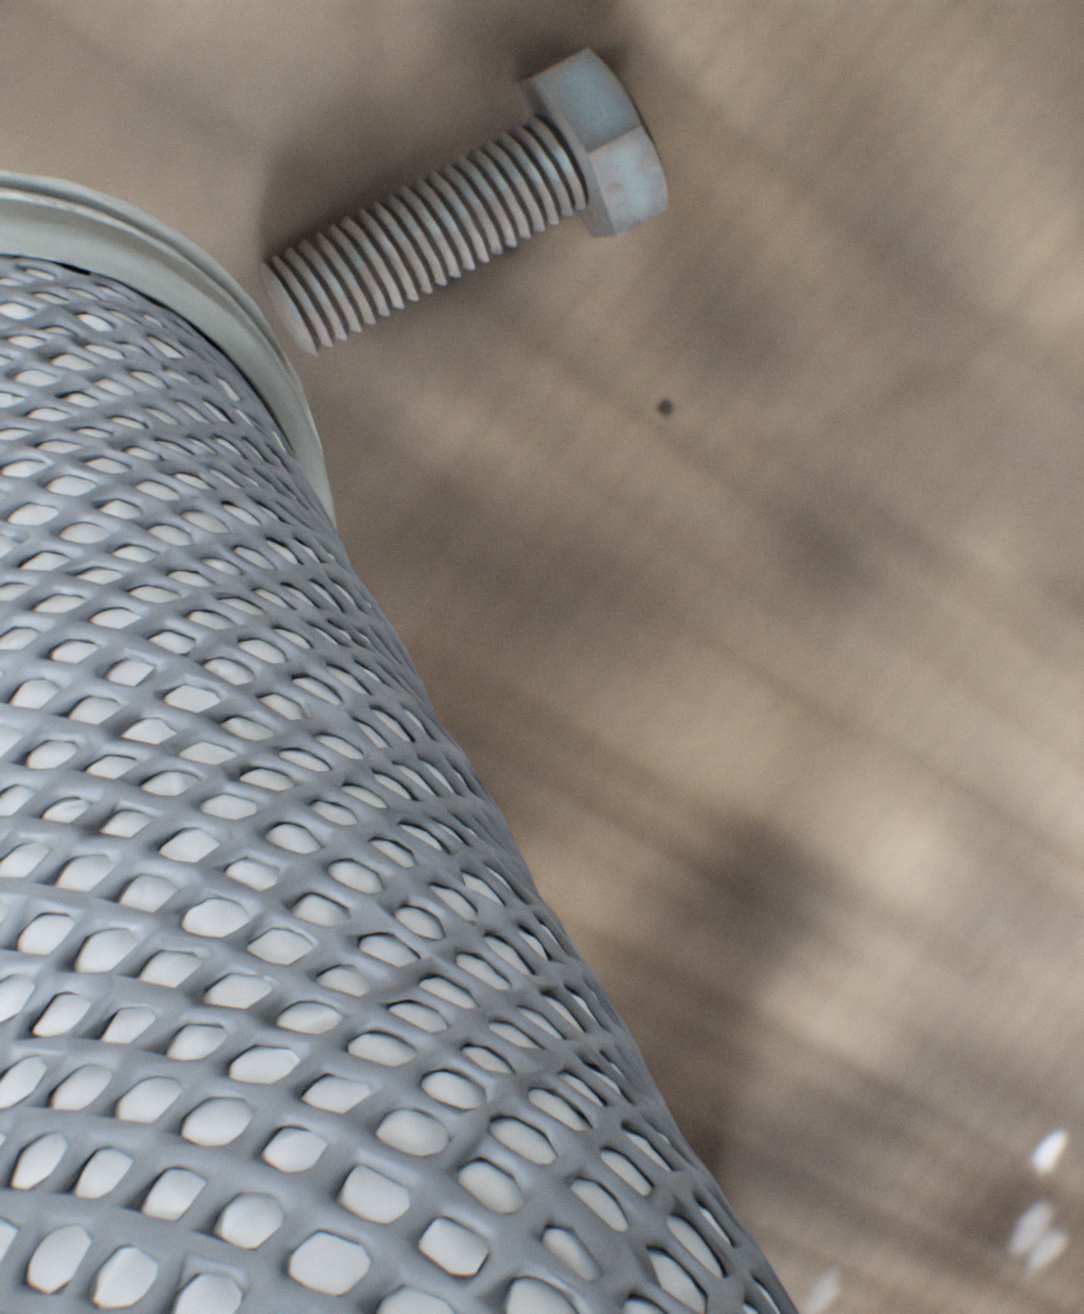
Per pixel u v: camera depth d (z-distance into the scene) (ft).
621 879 1.374
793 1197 1.544
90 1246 0.329
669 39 1.172
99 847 0.397
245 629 0.462
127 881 0.392
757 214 1.235
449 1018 0.369
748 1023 1.464
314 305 1.102
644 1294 0.328
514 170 1.114
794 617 1.352
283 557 0.507
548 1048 0.375
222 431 0.560
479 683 1.276
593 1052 0.385
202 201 1.101
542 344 1.210
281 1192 0.330
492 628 1.266
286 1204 0.328
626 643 1.308
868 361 1.303
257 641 0.462
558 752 1.317
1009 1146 1.615
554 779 1.324
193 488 0.514
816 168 1.239
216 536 0.498
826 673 1.379
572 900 1.364
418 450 1.203
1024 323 1.340
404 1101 0.347
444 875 0.409
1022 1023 1.573
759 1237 1.545
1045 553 1.414
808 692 1.379
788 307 1.266
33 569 0.475
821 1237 1.571
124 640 0.450
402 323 1.169
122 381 0.559
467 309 1.182
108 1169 0.340
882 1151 1.563
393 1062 0.356
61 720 0.431
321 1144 0.339
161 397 0.557
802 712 1.383
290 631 0.475
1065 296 1.345
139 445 0.528
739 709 1.361
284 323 1.129
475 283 1.178
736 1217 0.376
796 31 1.202
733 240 1.235
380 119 1.123
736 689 1.355
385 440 1.193
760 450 1.293
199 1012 0.362
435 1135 0.343
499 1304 0.316
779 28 1.197
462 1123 0.344
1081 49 1.280
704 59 1.185
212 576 0.483
